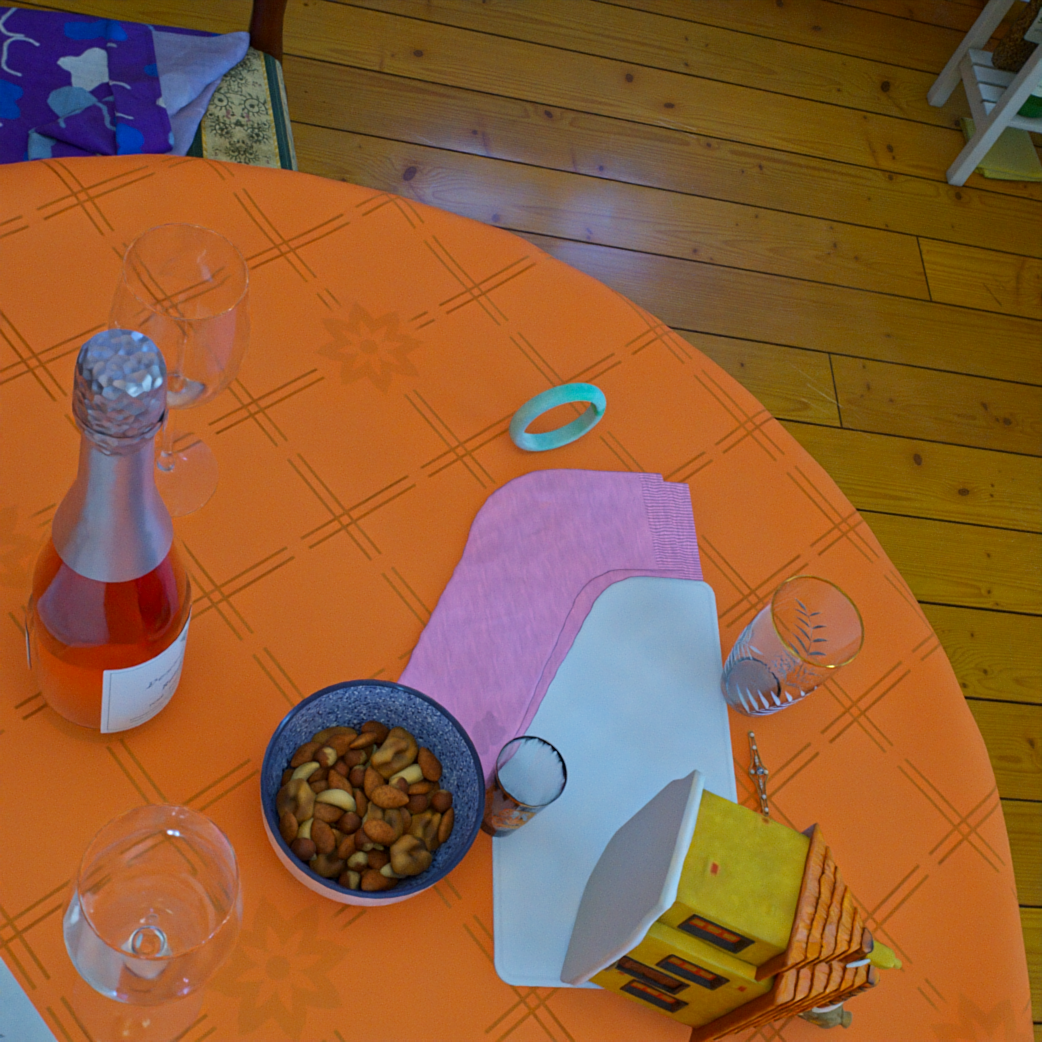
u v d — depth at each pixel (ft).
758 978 2.361
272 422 3.188
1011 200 8.376
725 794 3.013
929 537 6.872
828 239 7.765
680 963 2.438
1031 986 5.794
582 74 7.906
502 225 7.154
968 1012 2.907
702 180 7.731
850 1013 2.750
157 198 3.406
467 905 2.746
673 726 3.062
